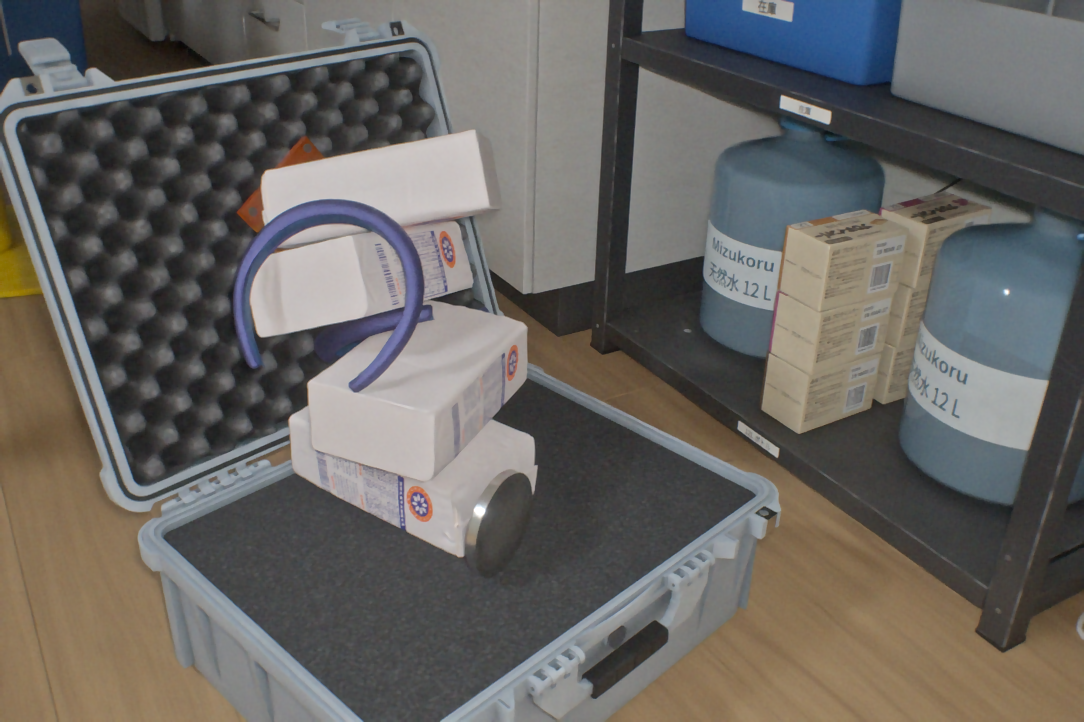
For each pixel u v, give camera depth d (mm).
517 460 1031
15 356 1638
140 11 3573
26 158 966
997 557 1155
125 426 1008
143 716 1006
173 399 1039
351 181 986
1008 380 1159
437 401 919
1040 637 1130
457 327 1049
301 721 886
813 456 1327
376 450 945
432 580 959
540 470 1121
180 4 3210
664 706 1032
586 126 1590
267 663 865
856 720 1021
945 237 1354
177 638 1028
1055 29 986
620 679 928
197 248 1067
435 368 971
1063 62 987
